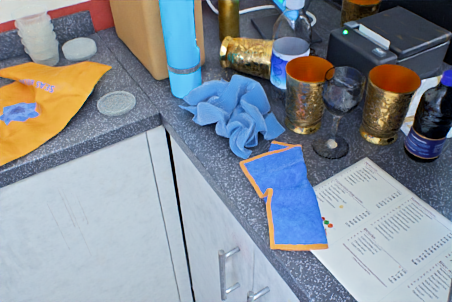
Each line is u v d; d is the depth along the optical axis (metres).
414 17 0.854
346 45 0.804
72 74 0.868
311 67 0.780
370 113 0.739
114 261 1.076
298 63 0.774
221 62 0.926
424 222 0.646
